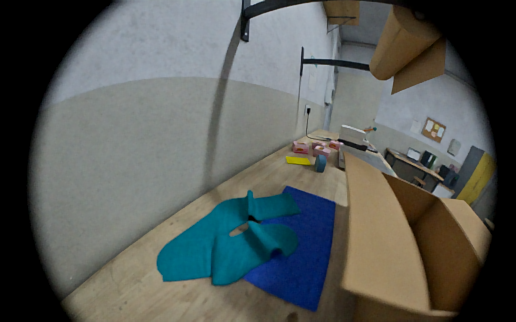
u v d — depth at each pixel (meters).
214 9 0.115
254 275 0.172
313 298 0.138
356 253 0.070
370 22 0.591
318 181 0.414
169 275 0.149
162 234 0.217
